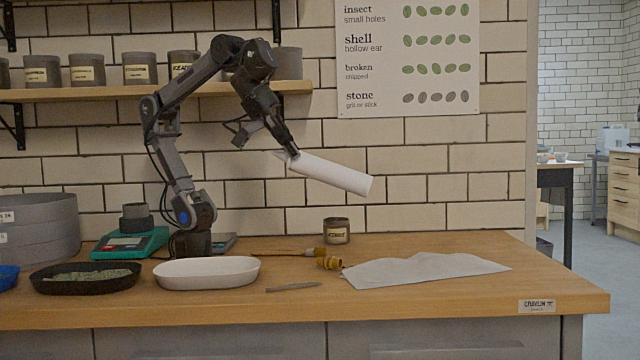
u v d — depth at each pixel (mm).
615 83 6006
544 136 6076
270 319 992
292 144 1120
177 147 1563
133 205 1510
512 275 1114
